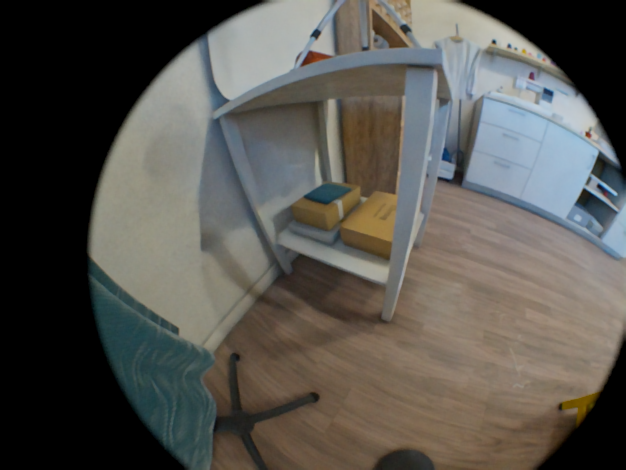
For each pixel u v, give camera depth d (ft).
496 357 1.609
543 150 2.695
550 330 1.665
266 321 2.088
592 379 0.872
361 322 2.091
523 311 1.969
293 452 1.039
